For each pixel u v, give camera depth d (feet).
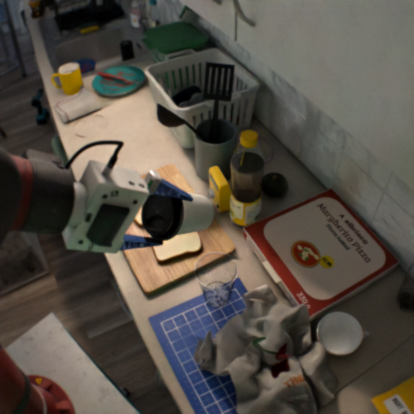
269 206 3.357
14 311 5.597
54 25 6.048
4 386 1.750
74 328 5.507
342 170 3.200
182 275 2.822
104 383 2.557
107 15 6.019
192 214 1.901
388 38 1.052
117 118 4.159
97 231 1.512
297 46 1.452
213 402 2.240
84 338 5.410
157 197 1.866
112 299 5.893
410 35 0.977
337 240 2.997
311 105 3.241
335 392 2.303
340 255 2.902
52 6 6.473
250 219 3.082
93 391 2.506
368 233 3.046
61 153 4.265
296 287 2.715
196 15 4.517
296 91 3.354
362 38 1.144
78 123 4.099
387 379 2.337
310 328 2.610
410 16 0.948
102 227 1.504
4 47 10.246
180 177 3.494
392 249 2.973
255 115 4.187
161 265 2.873
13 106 9.437
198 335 2.553
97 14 5.997
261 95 3.913
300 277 2.771
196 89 4.187
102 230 1.509
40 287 5.945
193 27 4.385
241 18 1.590
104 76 4.654
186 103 3.870
